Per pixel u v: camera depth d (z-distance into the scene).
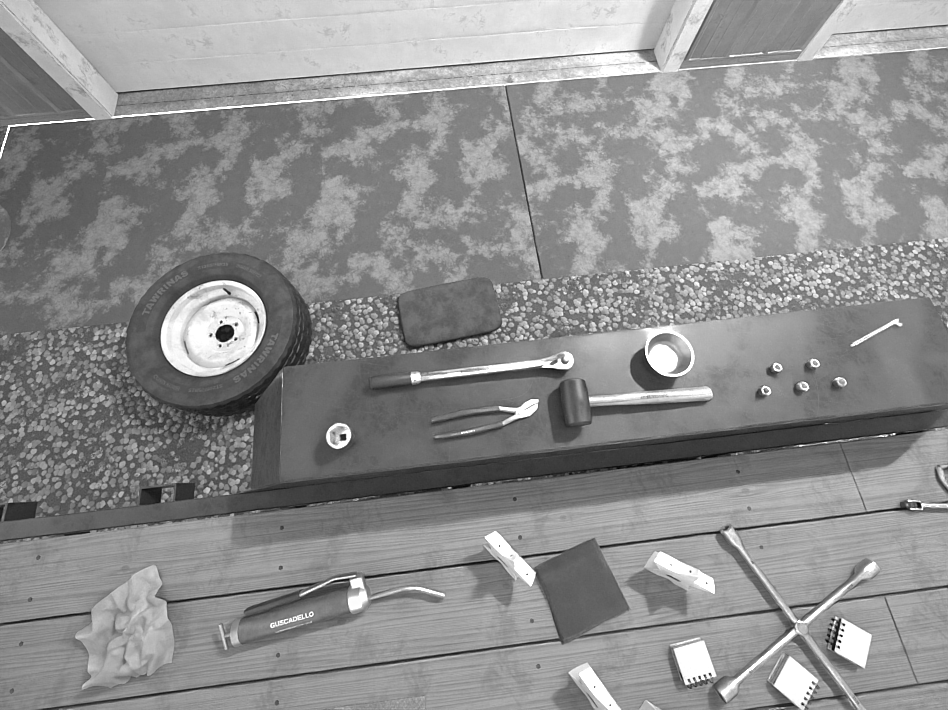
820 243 1.964
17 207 2.020
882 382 0.946
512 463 1.137
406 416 0.919
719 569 1.021
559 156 2.127
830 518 1.068
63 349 1.787
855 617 0.989
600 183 2.073
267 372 1.553
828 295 1.877
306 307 1.793
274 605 0.949
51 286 1.884
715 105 2.240
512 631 0.978
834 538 1.044
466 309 1.814
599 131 2.180
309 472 0.880
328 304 1.858
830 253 1.947
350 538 1.042
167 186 2.062
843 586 0.990
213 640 0.971
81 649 0.965
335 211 2.017
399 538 1.042
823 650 0.967
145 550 1.032
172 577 1.013
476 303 1.823
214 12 1.942
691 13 2.027
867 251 1.951
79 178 2.076
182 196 2.043
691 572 0.911
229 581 1.011
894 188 2.067
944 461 1.106
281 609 0.953
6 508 1.100
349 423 0.914
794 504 1.070
